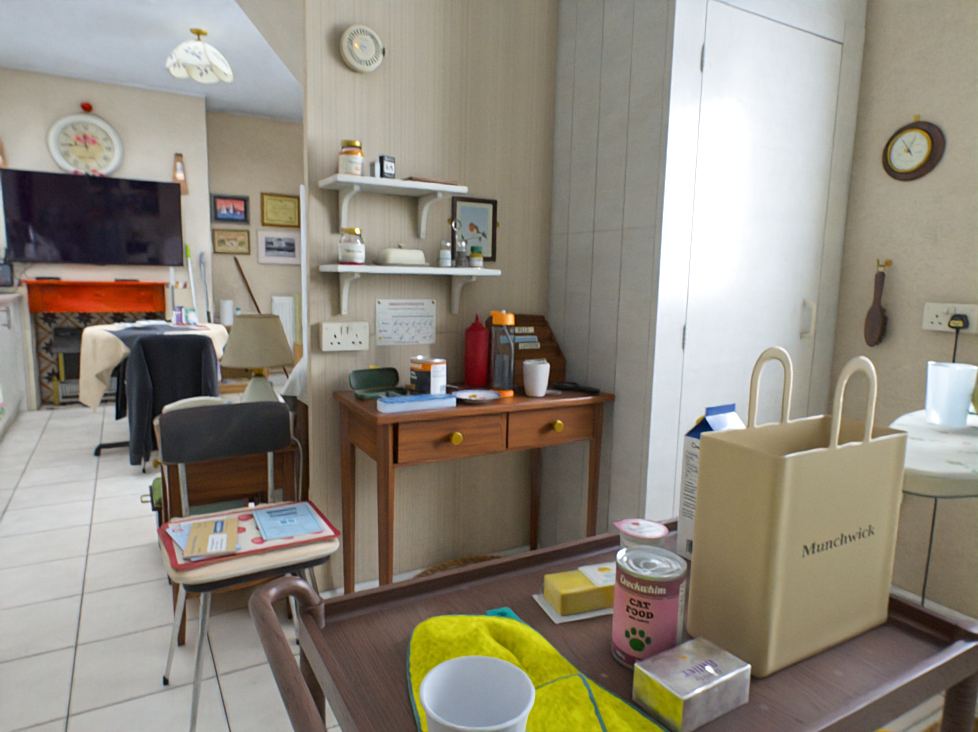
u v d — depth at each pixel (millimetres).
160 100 5184
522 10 2137
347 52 1834
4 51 4379
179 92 5242
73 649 1906
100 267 5131
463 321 2182
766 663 663
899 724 1664
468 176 2119
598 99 2049
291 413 2305
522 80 2172
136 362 3432
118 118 5058
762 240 2060
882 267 2172
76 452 3931
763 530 648
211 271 5552
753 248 2044
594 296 2115
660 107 1819
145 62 4542
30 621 2051
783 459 632
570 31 2156
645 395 1932
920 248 2066
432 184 1851
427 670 650
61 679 1766
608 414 2083
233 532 1575
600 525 2148
